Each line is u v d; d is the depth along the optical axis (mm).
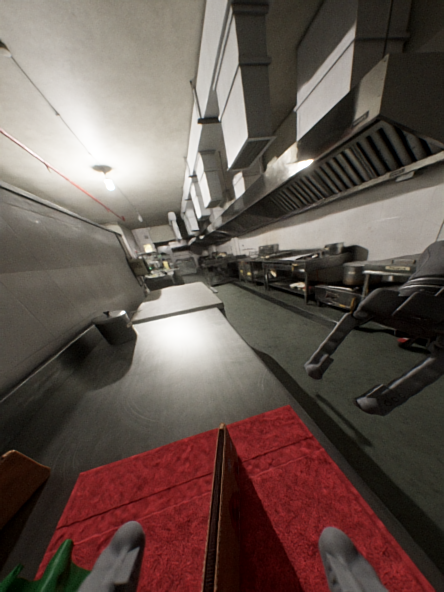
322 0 1335
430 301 168
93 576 79
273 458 253
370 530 180
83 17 1213
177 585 167
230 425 310
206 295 1296
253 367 452
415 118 1039
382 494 652
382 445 795
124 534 97
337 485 215
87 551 197
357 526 183
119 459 289
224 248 7913
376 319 220
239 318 2480
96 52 1419
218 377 437
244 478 236
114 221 6639
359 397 182
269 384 389
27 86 1581
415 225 1657
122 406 397
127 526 101
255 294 3538
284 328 1989
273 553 176
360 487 213
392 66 904
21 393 404
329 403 1031
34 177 2977
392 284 1969
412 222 1669
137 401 405
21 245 588
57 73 1519
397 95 967
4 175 2788
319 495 210
